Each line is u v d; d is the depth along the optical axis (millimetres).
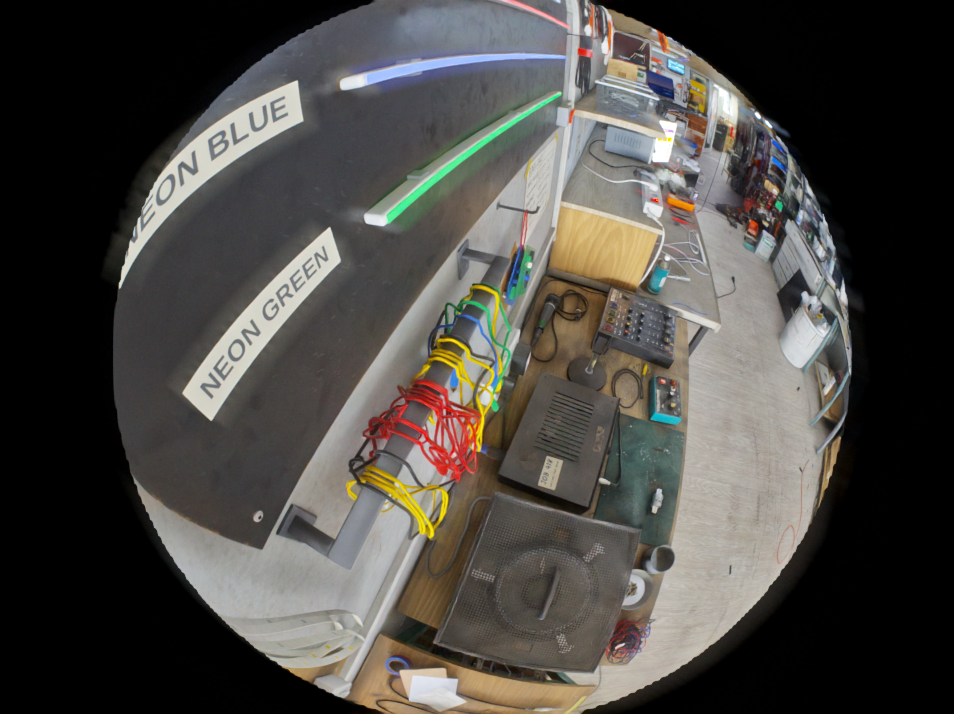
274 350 154
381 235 215
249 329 133
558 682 510
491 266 386
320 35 81
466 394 659
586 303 1176
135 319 67
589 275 1256
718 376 1942
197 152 68
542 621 464
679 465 810
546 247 1031
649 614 571
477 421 334
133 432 68
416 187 208
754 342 2132
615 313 1084
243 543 146
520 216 640
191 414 107
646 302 1127
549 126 579
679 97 4271
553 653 413
